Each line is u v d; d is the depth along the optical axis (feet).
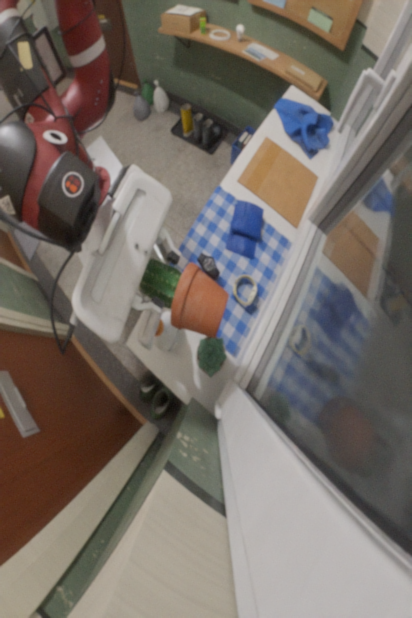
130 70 5.902
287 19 2.419
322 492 0.231
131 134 5.981
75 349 4.580
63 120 0.724
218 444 1.163
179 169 5.694
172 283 0.960
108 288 0.733
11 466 1.202
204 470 0.773
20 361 2.460
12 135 0.399
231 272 1.906
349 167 1.039
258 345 1.482
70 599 0.644
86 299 0.671
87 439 2.644
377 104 0.660
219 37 3.083
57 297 5.011
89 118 1.371
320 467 0.381
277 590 0.168
